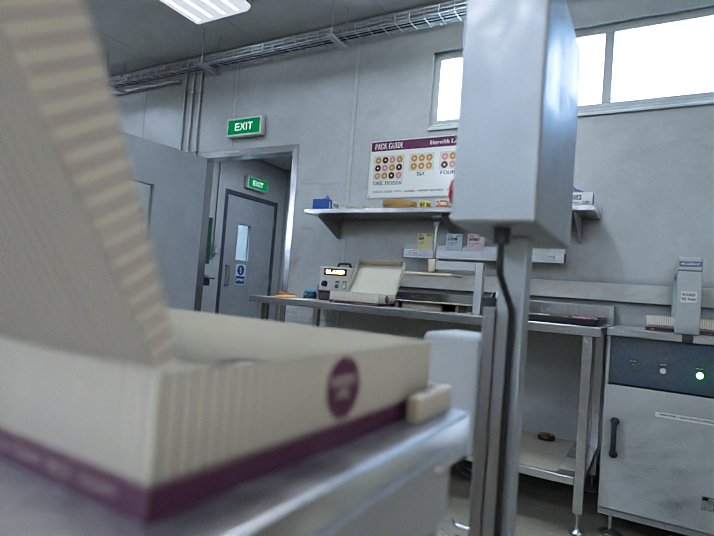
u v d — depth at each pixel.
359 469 0.316
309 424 0.324
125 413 0.235
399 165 3.626
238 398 0.269
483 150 0.666
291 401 0.308
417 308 2.701
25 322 0.268
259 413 0.284
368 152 3.768
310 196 4.001
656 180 2.834
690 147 2.766
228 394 0.263
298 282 3.999
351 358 0.367
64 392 0.260
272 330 0.592
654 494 2.142
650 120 2.870
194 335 0.656
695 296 2.166
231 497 0.260
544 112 0.643
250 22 4.020
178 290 4.396
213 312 6.230
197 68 4.306
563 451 2.631
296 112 4.130
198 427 0.247
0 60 0.174
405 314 2.655
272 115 4.254
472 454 0.731
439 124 3.534
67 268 0.220
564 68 0.753
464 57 0.689
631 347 2.240
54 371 0.266
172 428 0.234
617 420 2.224
